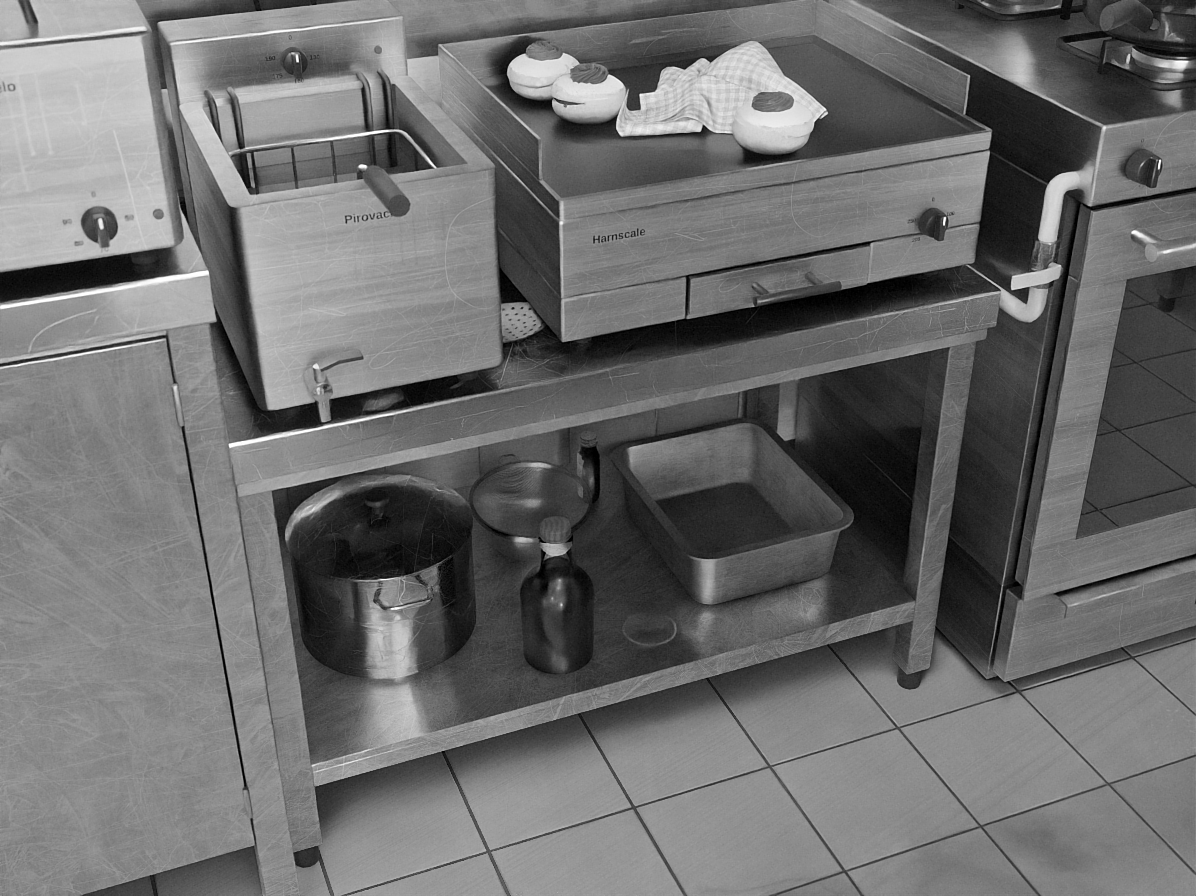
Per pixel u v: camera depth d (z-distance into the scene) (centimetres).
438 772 208.1
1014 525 205.3
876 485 238.3
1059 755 210.5
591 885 190.9
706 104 182.8
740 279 174.3
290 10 176.7
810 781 206.3
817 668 226.5
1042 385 194.1
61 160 126.5
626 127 179.4
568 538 191.9
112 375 139.5
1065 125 178.0
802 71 201.1
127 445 143.5
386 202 138.0
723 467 237.1
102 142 127.0
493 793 204.7
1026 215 188.4
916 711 218.3
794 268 176.5
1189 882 191.0
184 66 168.3
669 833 198.3
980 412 206.8
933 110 187.6
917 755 210.6
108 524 146.9
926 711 218.3
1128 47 195.6
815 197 173.1
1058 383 191.8
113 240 131.4
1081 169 176.9
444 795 204.4
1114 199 177.9
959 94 182.6
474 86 180.8
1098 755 210.4
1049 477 196.6
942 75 185.1
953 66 196.4
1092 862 193.8
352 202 148.9
